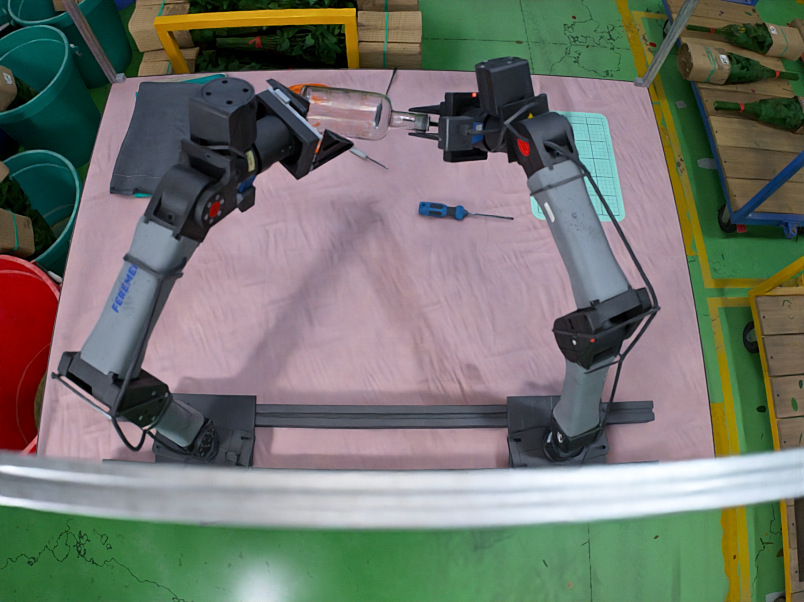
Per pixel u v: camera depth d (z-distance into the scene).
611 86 1.345
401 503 0.196
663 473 0.196
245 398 1.023
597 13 2.544
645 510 0.192
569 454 0.942
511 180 1.242
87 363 0.565
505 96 0.679
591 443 0.899
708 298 2.051
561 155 0.648
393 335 1.117
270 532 1.750
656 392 1.086
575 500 0.197
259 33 1.819
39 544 1.697
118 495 0.193
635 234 1.204
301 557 1.726
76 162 2.154
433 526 0.190
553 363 1.104
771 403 1.731
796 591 1.506
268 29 1.823
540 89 1.332
